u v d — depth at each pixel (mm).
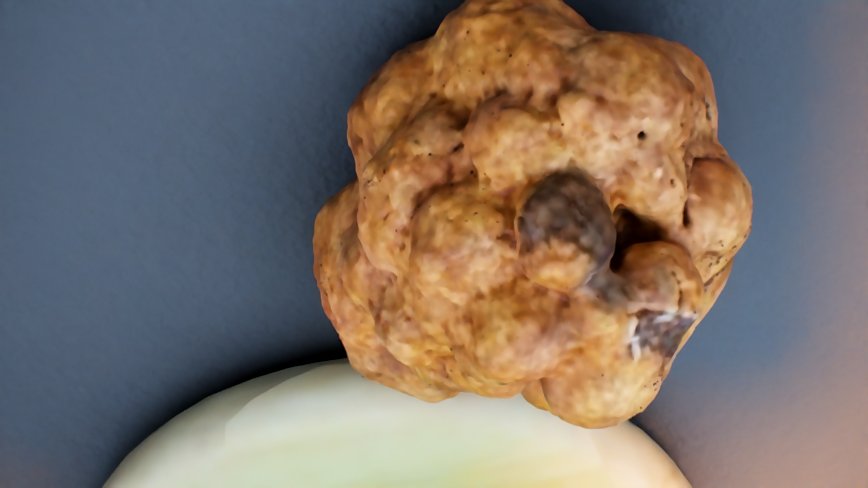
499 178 111
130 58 130
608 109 108
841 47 133
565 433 149
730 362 157
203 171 138
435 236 111
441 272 111
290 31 129
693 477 169
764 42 132
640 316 110
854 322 155
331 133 136
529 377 111
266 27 129
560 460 149
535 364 110
